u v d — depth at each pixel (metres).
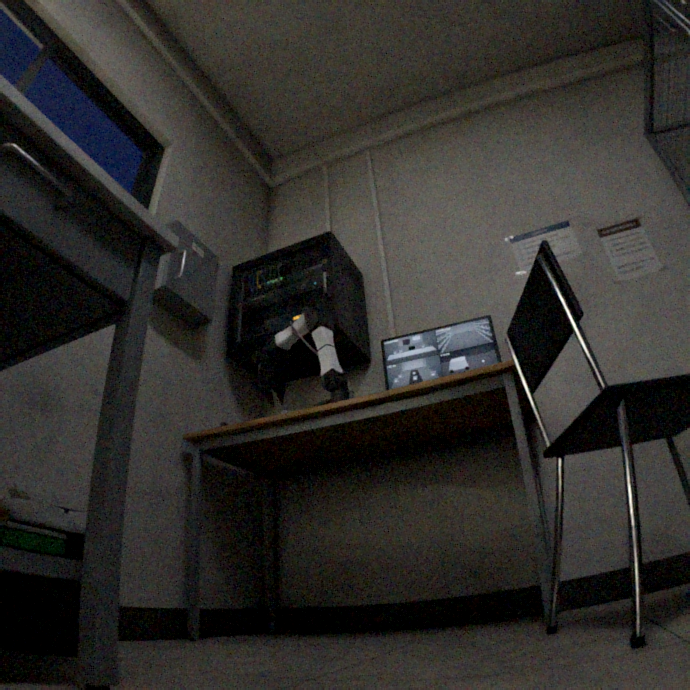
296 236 2.860
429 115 2.874
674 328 1.707
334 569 1.876
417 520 1.834
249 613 1.808
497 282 2.159
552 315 1.014
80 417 1.368
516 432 1.280
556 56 2.630
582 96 2.433
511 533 1.659
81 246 0.704
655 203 1.969
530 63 2.686
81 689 0.521
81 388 1.402
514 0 2.323
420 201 2.575
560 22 2.422
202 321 1.982
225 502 1.907
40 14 1.534
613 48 2.501
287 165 3.235
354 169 2.922
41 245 0.638
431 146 2.737
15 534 0.526
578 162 2.252
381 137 2.898
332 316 1.979
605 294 1.904
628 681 0.408
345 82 2.814
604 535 1.508
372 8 2.389
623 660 0.514
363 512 1.942
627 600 1.309
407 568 1.759
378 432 1.755
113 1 1.948
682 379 0.791
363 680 0.686
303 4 2.350
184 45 2.501
